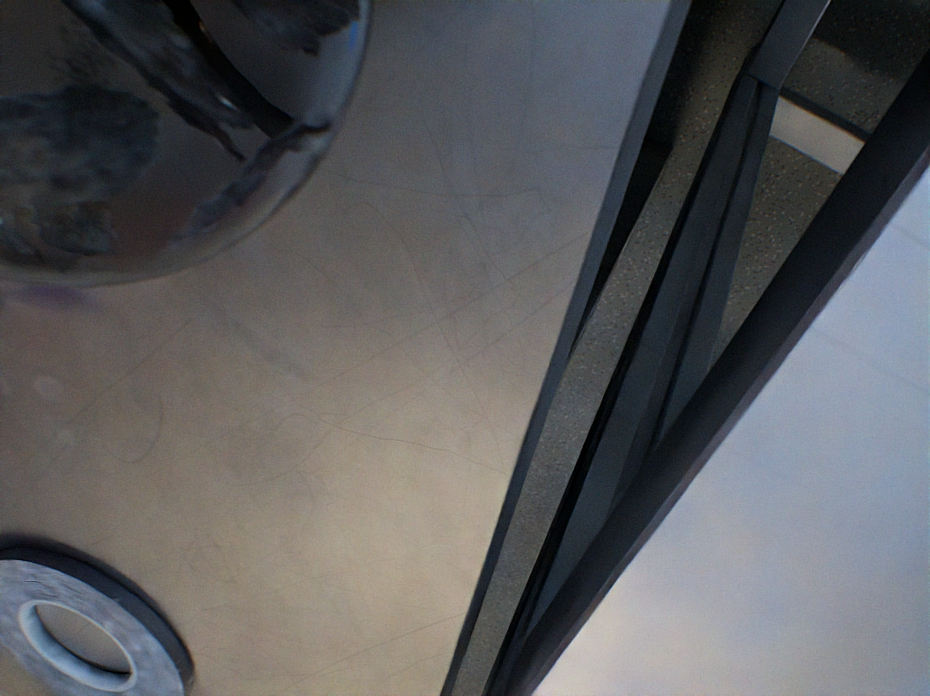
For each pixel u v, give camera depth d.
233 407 0.216
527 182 0.157
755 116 0.731
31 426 0.245
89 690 0.325
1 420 0.247
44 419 0.241
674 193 1.029
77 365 0.223
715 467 0.151
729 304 1.097
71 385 0.228
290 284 0.187
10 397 0.239
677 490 0.158
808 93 0.919
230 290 0.193
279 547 0.247
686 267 0.496
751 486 0.151
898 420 0.135
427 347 0.187
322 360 0.198
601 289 0.725
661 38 0.138
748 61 0.835
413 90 0.152
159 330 0.207
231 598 0.270
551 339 0.176
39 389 0.233
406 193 0.165
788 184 0.985
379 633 0.259
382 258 0.176
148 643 0.289
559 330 0.175
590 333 1.181
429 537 0.226
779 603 0.167
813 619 0.167
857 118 0.920
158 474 0.242
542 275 0.168
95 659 0.322
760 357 0.144
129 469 0.244
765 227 1.023
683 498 0.157
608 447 0.362
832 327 0.129
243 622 0.277
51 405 0.236
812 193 0.983
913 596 0.156
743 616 0.172
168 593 0.279
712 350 0.447
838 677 0.175
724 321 1.114
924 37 0.855
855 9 0.857
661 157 0.964
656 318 0.447
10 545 0.289
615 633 0.186
